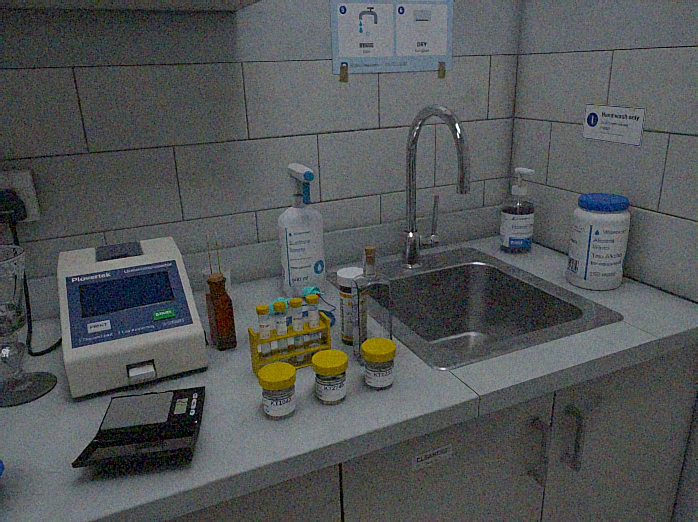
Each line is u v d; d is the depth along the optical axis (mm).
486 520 894
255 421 725
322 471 719
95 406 769
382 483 771
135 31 986
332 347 909
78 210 1033
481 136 1365
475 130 1353
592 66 1150
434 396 767
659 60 1014
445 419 751
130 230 1082
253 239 1195
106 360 775
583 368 844
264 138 1142
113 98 1003
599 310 1005
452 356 864
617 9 1074
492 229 1448
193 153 1089
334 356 755
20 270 754
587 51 1156
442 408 743
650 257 1100
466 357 859
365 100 1209
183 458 660
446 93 1289
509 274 1196
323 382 742
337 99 1181
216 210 1142
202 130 1084
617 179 1140
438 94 1280
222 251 1157
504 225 1309
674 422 1047
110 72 989
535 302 1131
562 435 912
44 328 1012
